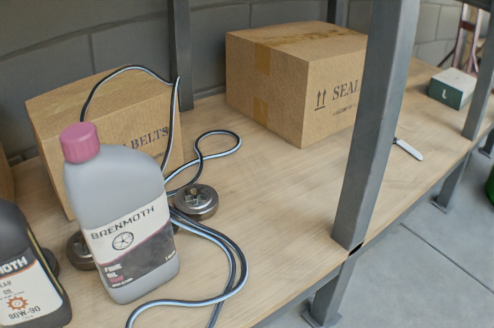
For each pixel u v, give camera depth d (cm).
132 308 38.4
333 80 64.9
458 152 69.7
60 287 35.0
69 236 47.2
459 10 175.0
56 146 43.2
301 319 62.0
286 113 67.9
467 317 58.5
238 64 74.7
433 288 66.0
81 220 29.7
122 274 35.5
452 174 81.9
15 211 27.5
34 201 53.1
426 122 81.0
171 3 66.3
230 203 55.1
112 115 48.1
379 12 30.3
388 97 33.6
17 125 63.2
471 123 72.6
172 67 76.1
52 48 61.2
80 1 60.1
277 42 67.6
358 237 46.6
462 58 201.2
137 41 73.6
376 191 42.8
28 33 55.8
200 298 40.4
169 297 40.2
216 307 38.6
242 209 54.0
